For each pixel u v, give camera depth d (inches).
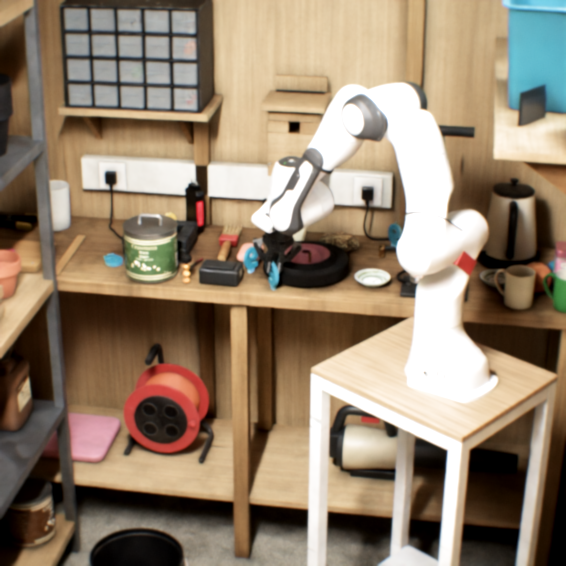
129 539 135.28
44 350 159.99
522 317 124.65
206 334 152.93
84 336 158.00
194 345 155.67
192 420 145.06
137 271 130.87
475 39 133.39
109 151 146.61
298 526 150.57
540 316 124.27
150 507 154.14
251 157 143.79
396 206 143.17
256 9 136.30
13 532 137.77
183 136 144.17
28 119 146.70
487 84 135.25
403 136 105.06
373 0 133.59
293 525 150.76
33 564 135.71
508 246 130.65
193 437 146.21
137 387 150.76
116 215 149.99
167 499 155.77
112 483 143.91
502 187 133.24
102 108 135.72
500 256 133.85
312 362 153.72
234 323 131.65
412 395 109.46
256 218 122.57
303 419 157.42
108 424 153.82
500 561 143.78
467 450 104.30
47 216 127.12
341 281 131.83
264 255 127.70
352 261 136.64
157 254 129.87
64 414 137.10
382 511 138.90
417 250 103.99
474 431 104.18
